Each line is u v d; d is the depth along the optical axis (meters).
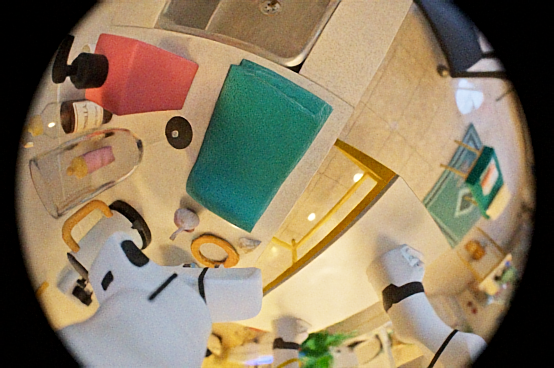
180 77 0.165
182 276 0.149
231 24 0.247
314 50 0.174
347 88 0.196
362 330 1.251
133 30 0.141
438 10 0.356
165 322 0.066
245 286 0.154
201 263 0.370
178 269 0.192
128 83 0.097
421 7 0.397
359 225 0.338
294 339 0.528
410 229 0.342
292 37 0.262
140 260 0.101
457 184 1.136
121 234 0.104
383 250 0.378
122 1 0.100
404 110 0.920
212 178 0.245
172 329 0.066
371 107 0.947
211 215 0.313
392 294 0.296
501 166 0.943
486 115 0.747
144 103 0.134
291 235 1.507
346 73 0.186
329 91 0.203
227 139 0.221
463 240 1.556
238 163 0.238
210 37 0.166
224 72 0.193
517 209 1.217
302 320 0.600
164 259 0.408
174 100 0.184
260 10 0.229
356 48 0.165
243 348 2.346
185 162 0.262
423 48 0.655
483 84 0.615
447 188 1.176
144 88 0.120
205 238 0.326
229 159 0.235
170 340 0.059
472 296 2.246
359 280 0.446
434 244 0.372
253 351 2.229
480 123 0.807
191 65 0.168
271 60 0.186
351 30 0.152
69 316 0.190
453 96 0.775
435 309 2.018
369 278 0.413
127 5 0.109
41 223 0.135
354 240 0.360
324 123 0.219
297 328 0.575
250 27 0.252
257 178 0.247
